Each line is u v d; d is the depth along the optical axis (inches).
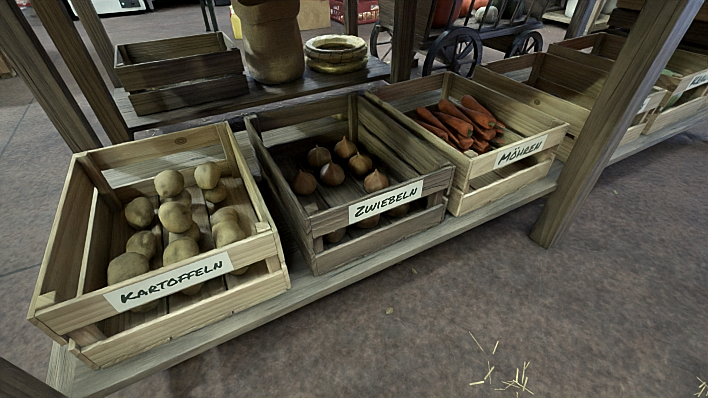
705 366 25.91
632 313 29.45
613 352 26.81
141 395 24.66
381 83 72.20
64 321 15.62
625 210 39.91
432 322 28.96
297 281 23.08
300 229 21.71
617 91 24.64
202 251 24.85
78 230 21.38
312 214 19.75
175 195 26.15
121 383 18.24
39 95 30.85
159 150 27.82
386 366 26.12
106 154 26.10
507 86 37.07
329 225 20.68
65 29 32.68
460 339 27.75
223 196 28.07
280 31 48.58
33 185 44.81
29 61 29.20
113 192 27.76
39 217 39.87
